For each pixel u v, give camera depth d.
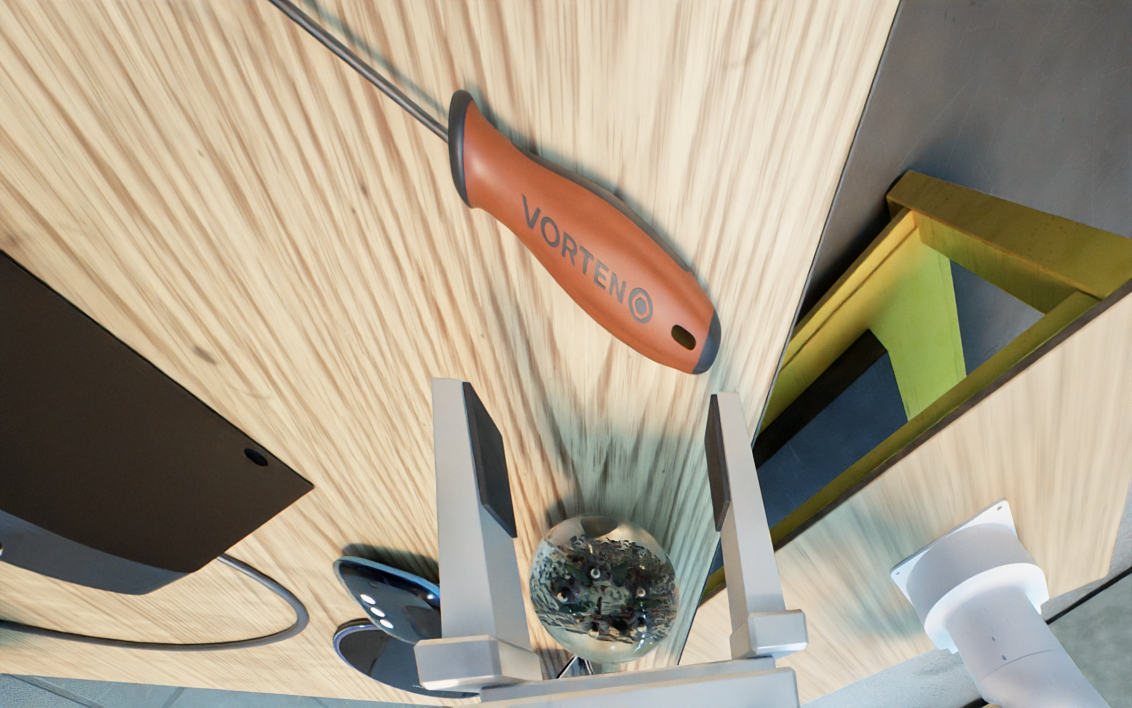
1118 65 0.455
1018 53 0.443
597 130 0.094
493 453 0.097
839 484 0.374
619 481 0.171
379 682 0.294
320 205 0.100
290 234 0.103
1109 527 0.413
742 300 0.123
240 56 0.082
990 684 0.353
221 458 0.134
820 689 0.693
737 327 0.128
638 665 0.305
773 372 0.141
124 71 0.082
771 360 0.137
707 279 0.118
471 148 0.084
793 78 0.090
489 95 0.088
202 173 0.094
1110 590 1.286
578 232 0.094
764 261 0.115
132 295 0.110
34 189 0.094
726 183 0.102
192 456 0.128
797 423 0.586
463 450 0.087
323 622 0.233
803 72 0.089
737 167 0.100
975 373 0.308
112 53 0.081
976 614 0.372
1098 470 0.351
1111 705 1.255
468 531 0.087
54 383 0.105
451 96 0.088
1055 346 0.266
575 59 0.086
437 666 0.082
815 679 0.658
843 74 0.090
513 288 0.116
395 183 0.098
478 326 0.123
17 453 0.097
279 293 0.113
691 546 0.206
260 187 0.096
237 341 0.121
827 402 0.550
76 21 0.078
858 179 0.512
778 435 0.612
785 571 0.429
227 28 0.079
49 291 0.107
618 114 0.092
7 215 0.097
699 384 0.142
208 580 0.199
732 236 0.111
